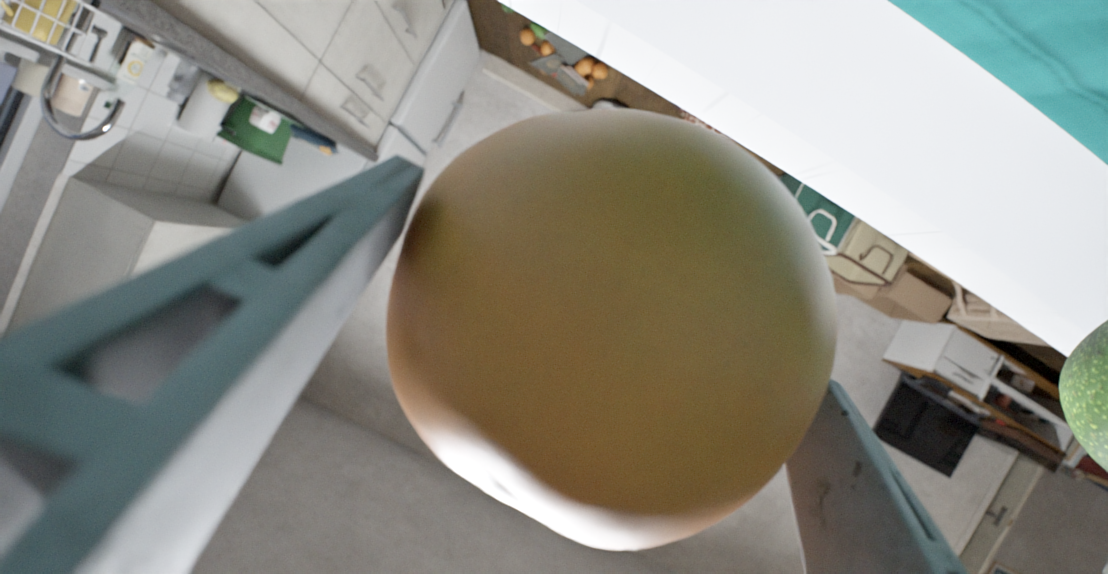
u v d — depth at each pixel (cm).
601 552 261.2
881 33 8.8
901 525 5.2
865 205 16.7
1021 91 8.2
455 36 200.9
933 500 293.5
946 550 5.2
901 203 14.6
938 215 14.1
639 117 5.5
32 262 128.1
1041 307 16.6
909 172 12.8
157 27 76.1
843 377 280.7
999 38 7.4
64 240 128.2
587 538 5.3
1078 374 9.4
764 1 9.6
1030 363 270.0
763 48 11.1
